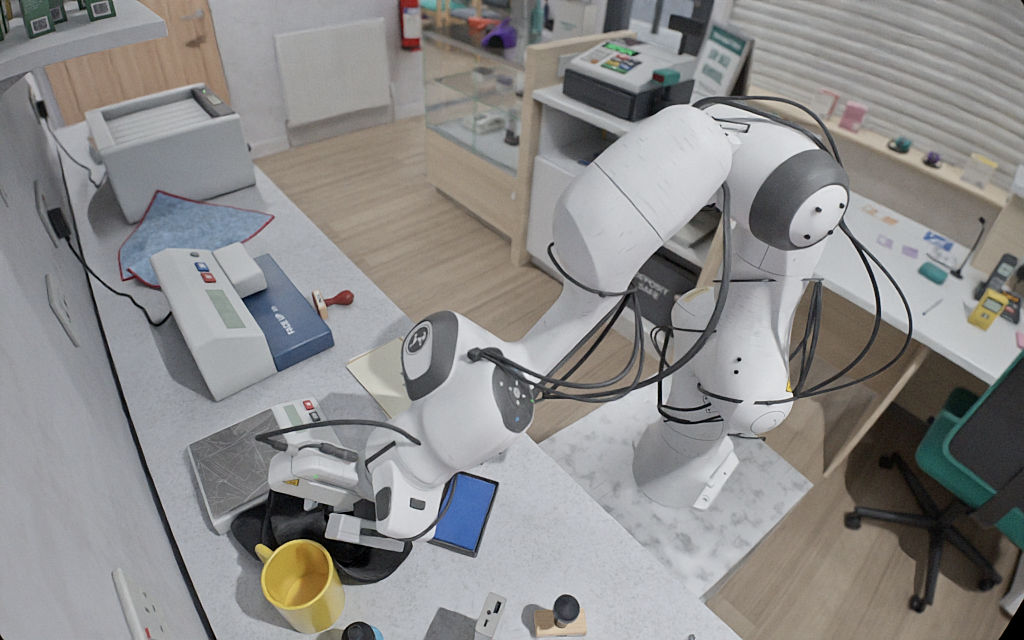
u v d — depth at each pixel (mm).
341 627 587
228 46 2986
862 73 3247
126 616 366
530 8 2681
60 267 838
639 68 1852
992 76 2635
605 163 484
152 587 488
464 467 505
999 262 1343
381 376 884
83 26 553
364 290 1064
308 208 2995
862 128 3354
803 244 482
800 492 956
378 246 2736
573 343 589
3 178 631
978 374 1208
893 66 3075
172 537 715
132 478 660
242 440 730
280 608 516
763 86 3794
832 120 3415
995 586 1426
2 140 704
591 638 593
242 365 817
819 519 1655
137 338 924
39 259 688
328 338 912
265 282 962
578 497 737
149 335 932
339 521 514
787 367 674
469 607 615
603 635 596
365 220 2924
